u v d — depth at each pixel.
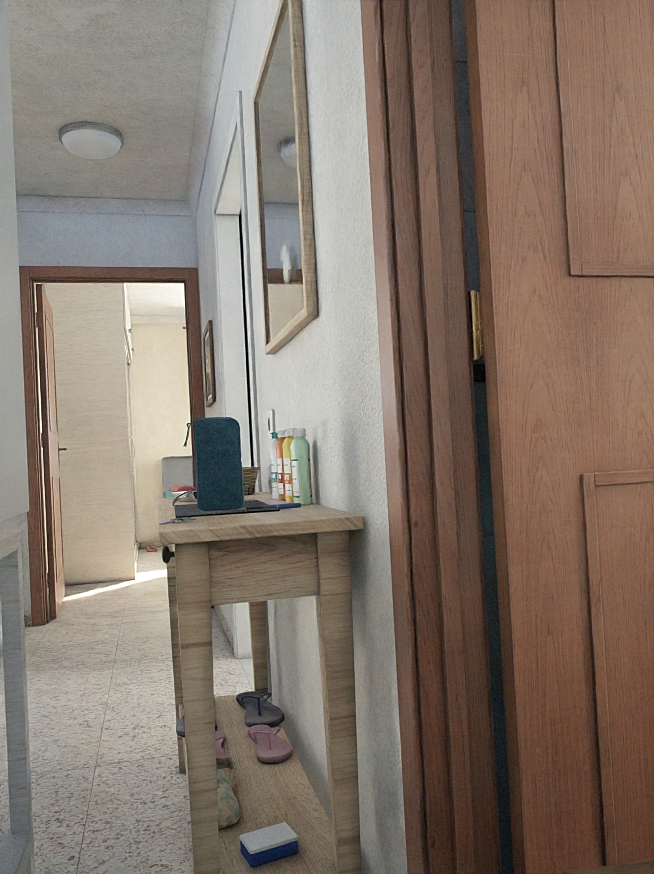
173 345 7.870
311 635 1.687
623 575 1.025
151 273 4.399
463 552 1.019
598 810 1.003
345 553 1.220
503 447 0.988
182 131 3.485
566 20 1.034
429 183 1.013
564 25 1.027
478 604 1.022
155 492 7.771
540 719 0.987
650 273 1.047
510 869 1.179
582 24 1.040
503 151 1.003
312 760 1.742
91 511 5.612
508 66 1.010
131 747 2.314
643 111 1.059
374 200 1.062
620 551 1.025
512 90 1.010
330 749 1.214
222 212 3.290
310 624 1.693
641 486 1.037
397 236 1.012
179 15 2.578
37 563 4.189
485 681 1.020
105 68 2.897
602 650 1.007
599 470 1.022
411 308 1.013
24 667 1.376
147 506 7.746
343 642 1.215
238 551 1.193
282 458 1.724
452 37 1.051
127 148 3.640
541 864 0.980
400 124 1.019
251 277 2.346
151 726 2.489
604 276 1.034
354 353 1.236
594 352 1.026
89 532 5.603
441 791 0.999
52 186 4.080
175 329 7.881
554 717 0.992
